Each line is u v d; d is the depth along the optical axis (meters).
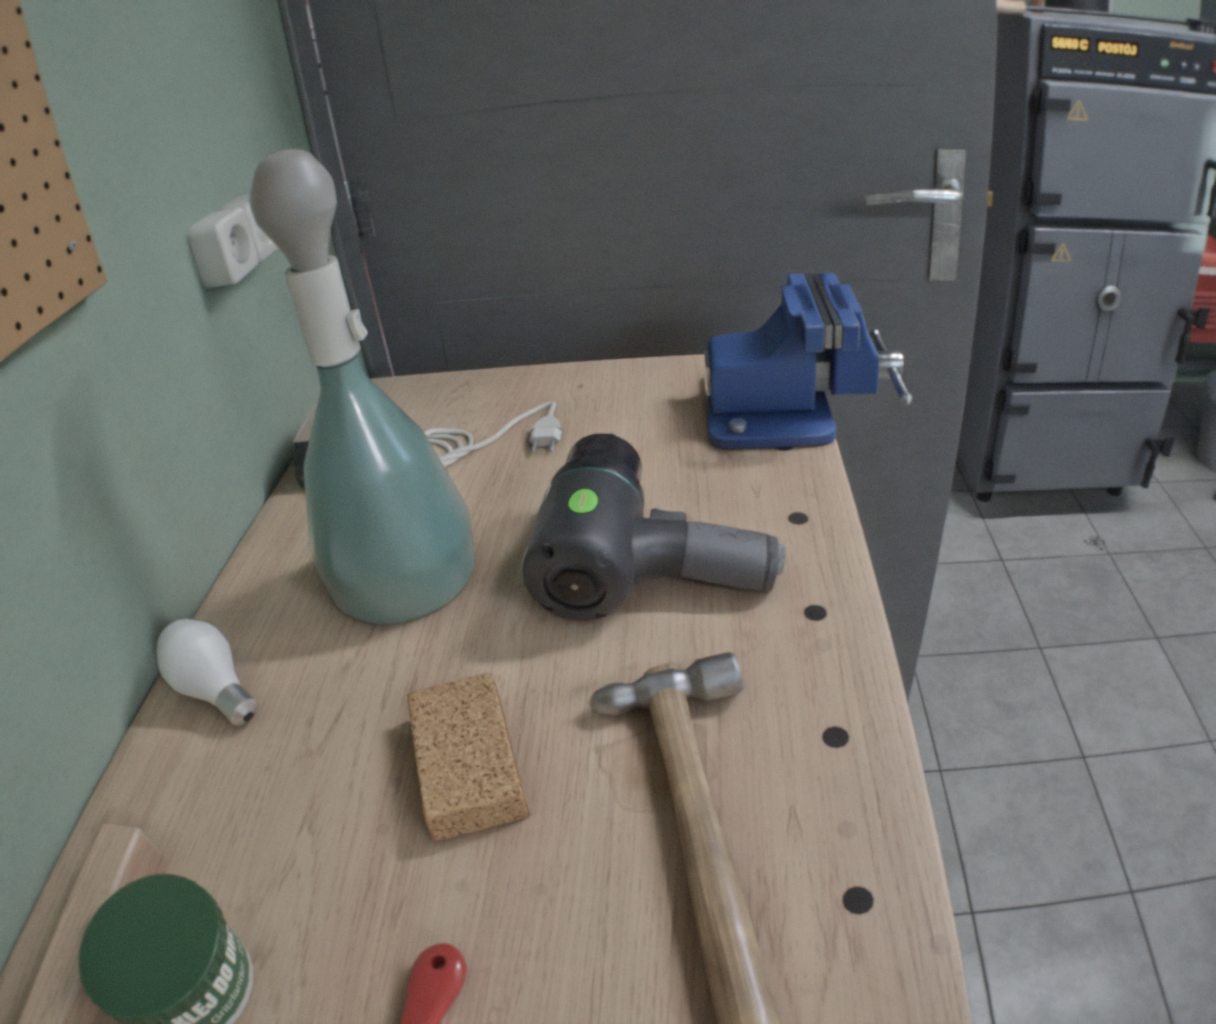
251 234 0.747
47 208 0.479
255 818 0.507
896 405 1.140
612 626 0.627
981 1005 1.053
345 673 0.614
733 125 0.938
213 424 0.741
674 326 1.111
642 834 0.476
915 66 0.860
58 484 0.527
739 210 1.003
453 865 0.470
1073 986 1.041
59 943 0.393
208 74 0.703
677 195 1.002
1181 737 1.369
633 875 0.454
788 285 0.842
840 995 0.377
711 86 0.911
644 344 1.133
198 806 0.517
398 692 0.593
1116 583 1.741
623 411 0.894
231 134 0.755
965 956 1.125
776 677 0.566
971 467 2.021
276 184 0.479
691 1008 0.383
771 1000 0.365
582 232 1.046
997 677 1.580
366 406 0.587
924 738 1.489
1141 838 1.220
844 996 0.376
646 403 0.903
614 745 0.534
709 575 0.626
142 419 0.631
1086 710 1.471
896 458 1.193
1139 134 1.369
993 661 1.616
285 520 0.796
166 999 0.343
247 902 0.454
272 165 0.478
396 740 0.555
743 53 0.882
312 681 0.610
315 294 0.532
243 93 0.772
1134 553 1.814
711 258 1.047
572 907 0.440
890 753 0.500
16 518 0.483
